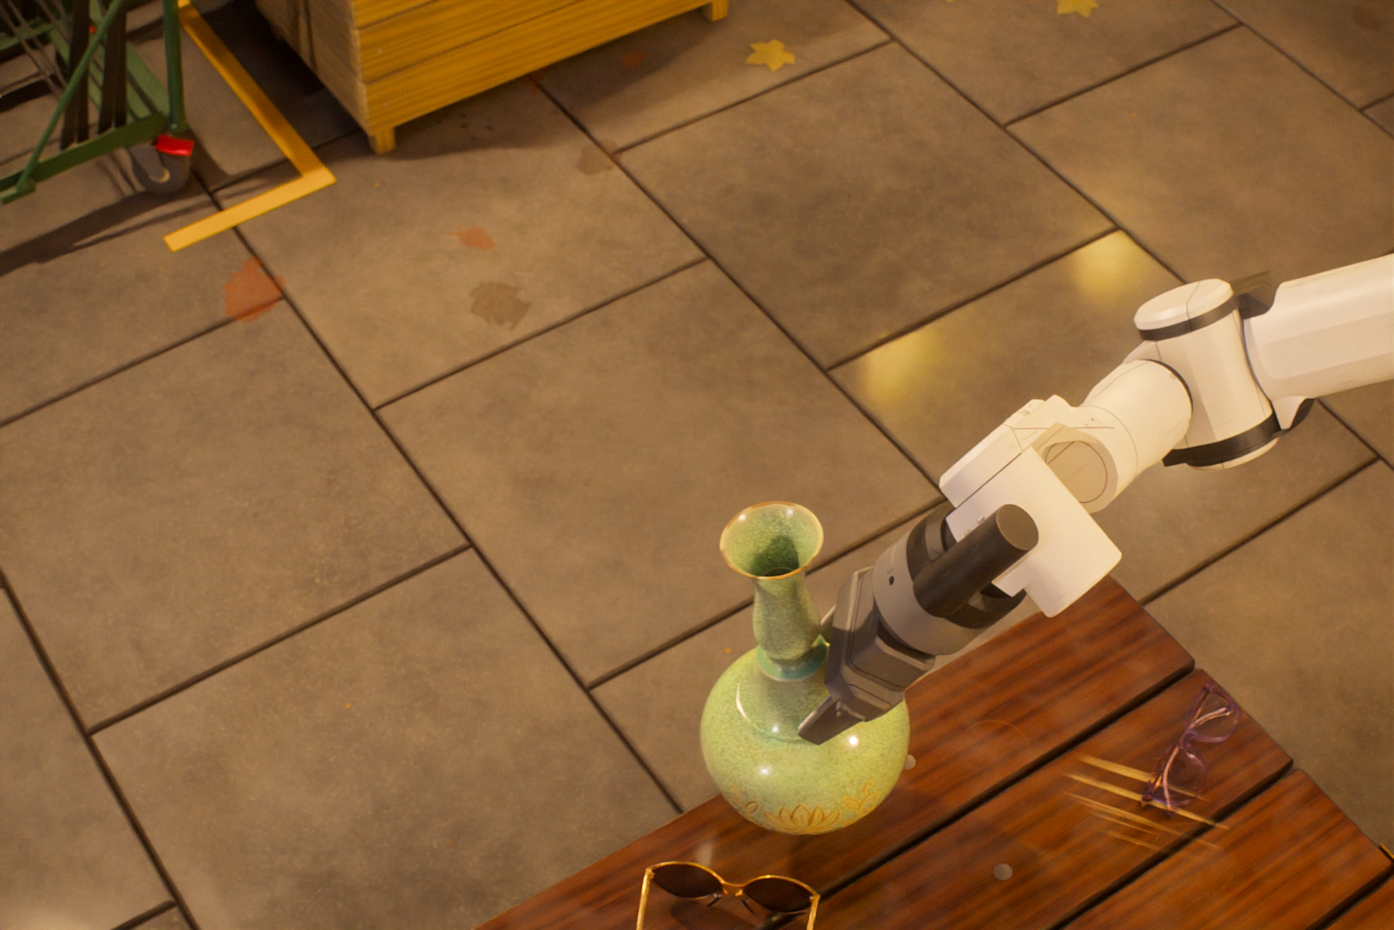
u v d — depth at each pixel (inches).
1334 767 102.24
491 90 138.60
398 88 130.14
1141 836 65.23
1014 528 51.50
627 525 113.00
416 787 101.60
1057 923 63.26
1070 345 122.51
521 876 98.24
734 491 114.67
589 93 138.31
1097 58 141.64
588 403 119.08
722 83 139.09
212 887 97.47
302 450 116.61
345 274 126.35
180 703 104.79
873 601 57.13
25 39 134.80
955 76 139.91
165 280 126.08
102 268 126.88
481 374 120.60
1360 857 64.48
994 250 128.04
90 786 101.17
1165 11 145.73
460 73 132.39
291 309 124.42
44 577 110.25
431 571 110.78
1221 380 58.95
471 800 101.13
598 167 133.14
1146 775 66.81
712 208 130.45
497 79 134.63
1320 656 107.00
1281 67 141.59
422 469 115.68
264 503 113.95
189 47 142.39
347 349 121.97
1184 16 145.37
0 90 139.58
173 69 124.24
